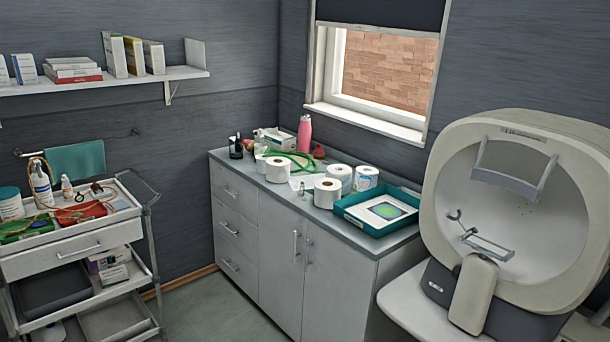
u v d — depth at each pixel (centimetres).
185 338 205.1
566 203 109.2
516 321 110.5
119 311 198.7
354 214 157.8
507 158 117.1
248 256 209.7
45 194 157.7
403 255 148.0
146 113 191.8
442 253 123.7
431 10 155.2
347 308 154.4
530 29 128.2
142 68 164.5
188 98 203.4
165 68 184.9
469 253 120.9
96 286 170.4
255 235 198.0
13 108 156.4
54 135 169.2
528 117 104.3
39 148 167.2
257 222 193.2
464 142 109.0
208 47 200.8
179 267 237.3
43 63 157.7
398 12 166.7
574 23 118.8
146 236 215.3
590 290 94.7
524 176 118.1
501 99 140.5
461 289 115.5
